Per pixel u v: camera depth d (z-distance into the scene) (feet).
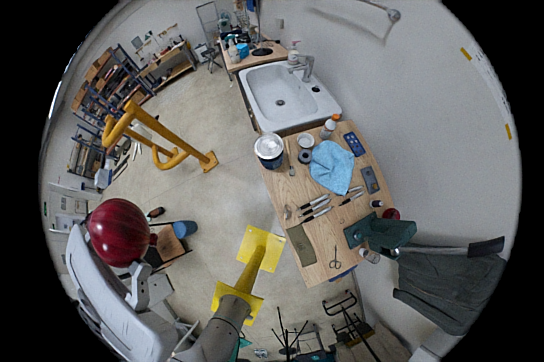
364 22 0.460
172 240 3.313
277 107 2.201
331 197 1.353
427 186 0.789
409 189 1.056
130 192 4.149
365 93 1.172
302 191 1.370
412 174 0.970
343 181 1.352
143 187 4.210
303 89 1.872
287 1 0.851
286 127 1.595
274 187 1.382
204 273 3.501
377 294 1.957
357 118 1.539
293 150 1.474
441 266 0.427
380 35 0.460
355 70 1.088
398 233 0.709
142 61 3.107
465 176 0.313
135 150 4.555
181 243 3.397
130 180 4.300
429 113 0.533
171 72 5.488
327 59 1.381
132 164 4.515
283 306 3.243
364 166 1.431
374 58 0.741
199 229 3.874
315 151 1.410
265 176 1.409
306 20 1.042
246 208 4.048
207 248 3.730
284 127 1.588
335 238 1.253
